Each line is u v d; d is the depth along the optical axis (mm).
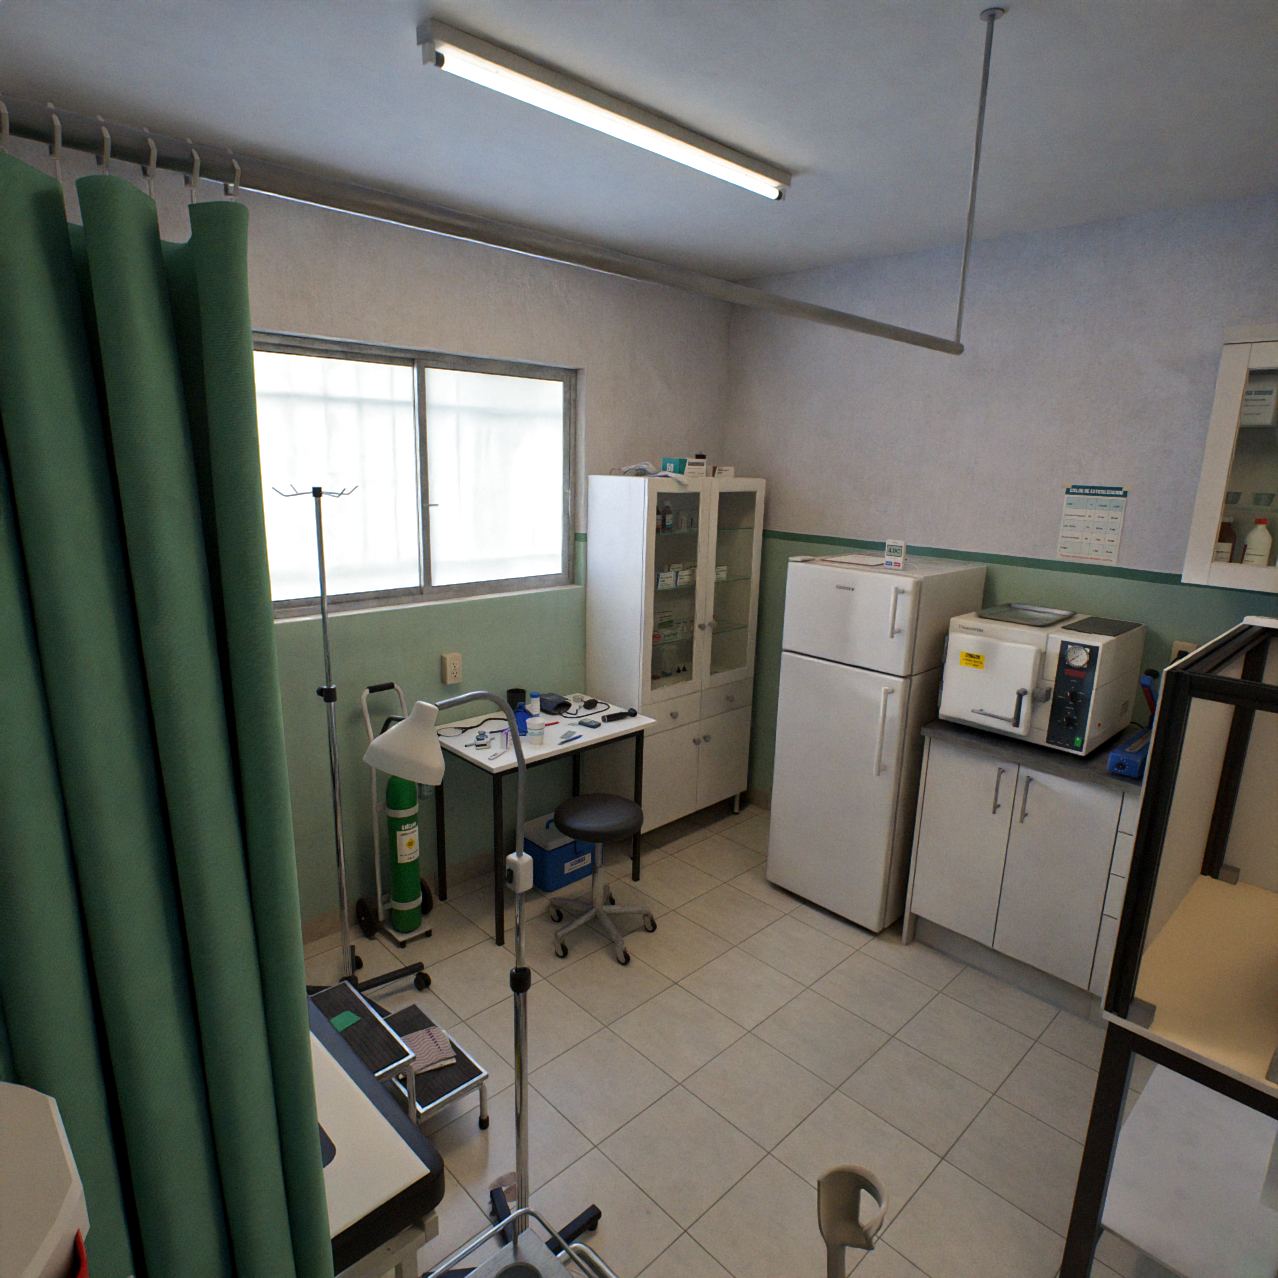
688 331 3834
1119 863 2517
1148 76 1766
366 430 2934
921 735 3079
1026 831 2717
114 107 2086
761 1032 2631
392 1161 1264
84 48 1772
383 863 3198
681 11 1569
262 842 779
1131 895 1546
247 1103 798
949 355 3260
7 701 598
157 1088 731
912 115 2010
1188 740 1713
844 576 3013
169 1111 745
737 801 4222
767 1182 2082
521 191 2690
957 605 3091
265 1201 834
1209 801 2055
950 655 2807
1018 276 3029
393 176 2574
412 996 2756
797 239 3183
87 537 628
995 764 2763
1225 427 2377
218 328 659
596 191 2670
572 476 3581
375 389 2929
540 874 3440
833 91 1892
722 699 3919
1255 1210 1770
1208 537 2446
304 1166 875
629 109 1994
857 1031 2647
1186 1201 1789
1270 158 2201
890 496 3533
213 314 658
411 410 3041
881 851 3063
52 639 620
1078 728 2579
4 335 563
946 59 1724
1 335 565
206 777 716
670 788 3766
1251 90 1812
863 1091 2394
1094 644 2512
